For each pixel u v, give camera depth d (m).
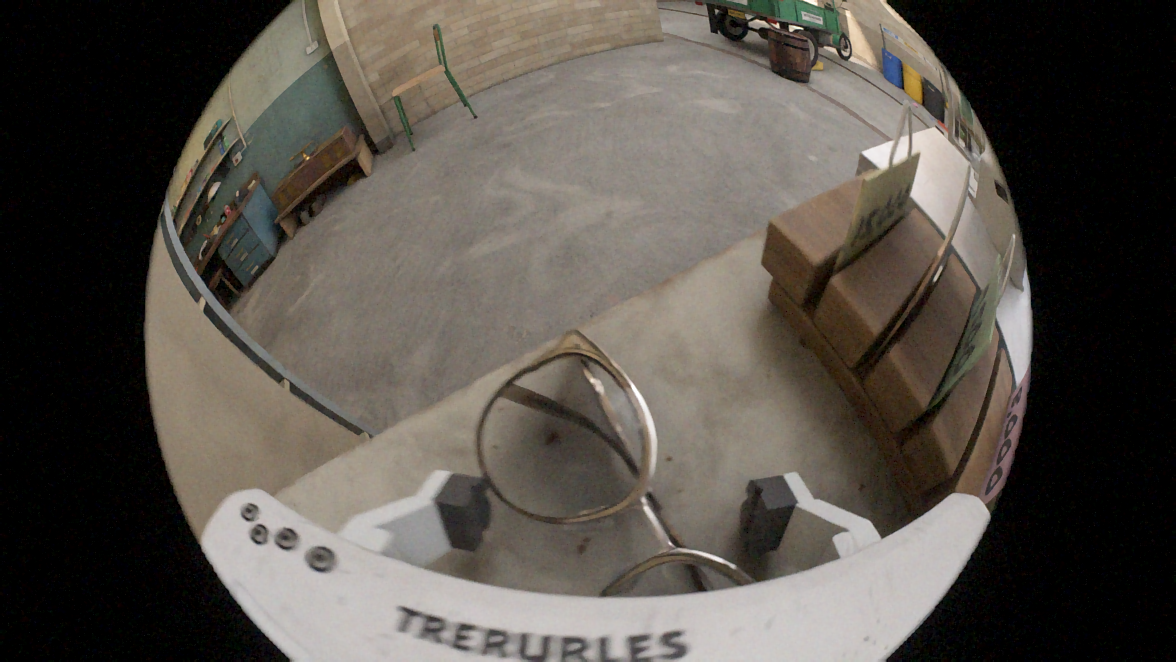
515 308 1.146
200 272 1.287
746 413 0.116
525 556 0.104
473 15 1.809
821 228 0.106
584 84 2.064
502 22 1.975
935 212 0.161
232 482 0.182
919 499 0.069
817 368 0.118
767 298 0.137
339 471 0.130
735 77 1.908
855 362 0.098
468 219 1.441
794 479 0.085
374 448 0.133
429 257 1.368
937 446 0.060
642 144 1.514
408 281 1.322
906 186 0.089
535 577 0.099
